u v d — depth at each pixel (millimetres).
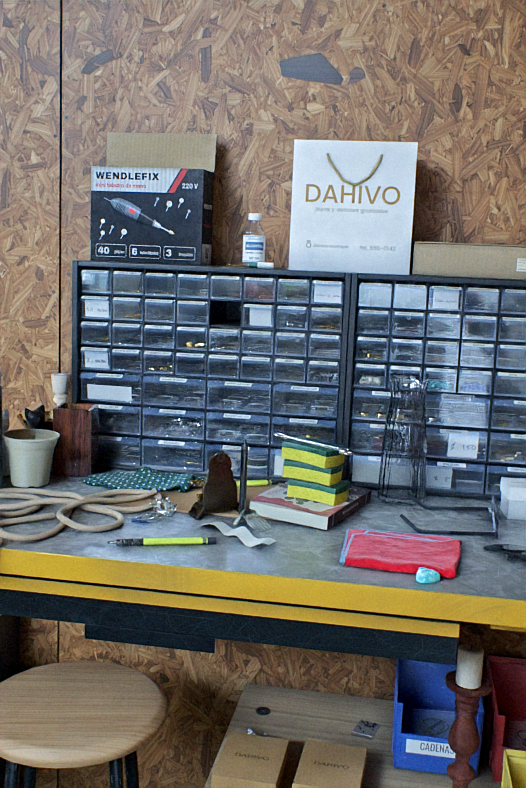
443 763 1519
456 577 1135
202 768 1869
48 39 1690
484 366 1511
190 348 1598
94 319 1598
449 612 1081
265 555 1187
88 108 1697
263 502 1346
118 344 1614
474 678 1363
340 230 1528
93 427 1559
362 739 1626
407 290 1637
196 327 1714
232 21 1629
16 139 1730
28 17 1690
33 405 1808
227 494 1348
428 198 1619
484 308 1523
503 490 1435
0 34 1704
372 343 1663
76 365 1600
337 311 1509
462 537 1302
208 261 1630
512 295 1608
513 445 1605
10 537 1180
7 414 1545
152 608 1168
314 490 1372
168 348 1583
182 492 1467
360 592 1096
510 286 1606
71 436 1541
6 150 1737
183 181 1566
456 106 1587
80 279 1588
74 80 1694
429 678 1738
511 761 1376
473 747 1378
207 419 1599
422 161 1611
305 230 1537
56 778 1931
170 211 1579
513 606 1067
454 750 1387
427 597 1083
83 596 1179
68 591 1181
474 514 1424
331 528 1318
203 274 1696
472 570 1163
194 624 1161
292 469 1389
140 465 1623
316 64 1615
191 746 1865
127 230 1601
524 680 1706
